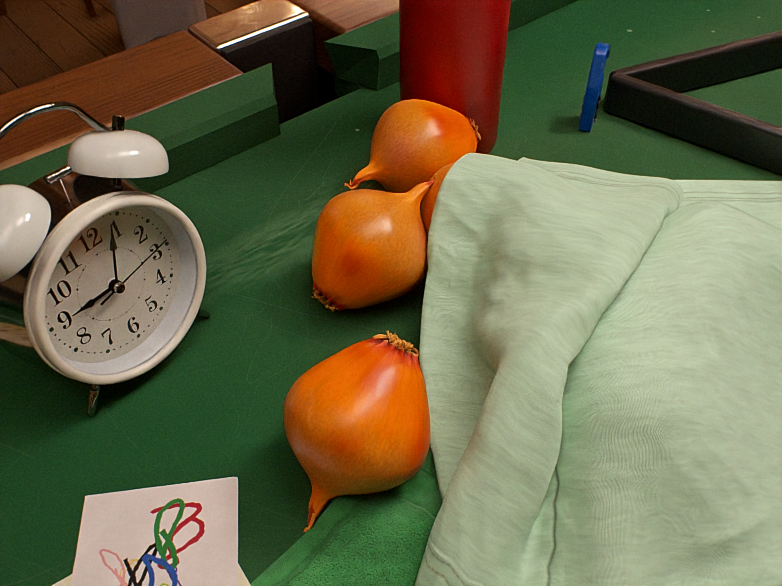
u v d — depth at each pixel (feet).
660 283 1.209
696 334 1.151
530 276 1.257
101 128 1.212
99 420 1.363
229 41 2.080
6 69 7.381
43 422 1.362
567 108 2.050
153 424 1.354
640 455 1.050
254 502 1.242
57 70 7.346
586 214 1.299
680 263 1.241
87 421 1.362
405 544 1.147
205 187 1.838
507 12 1.655
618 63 2.212
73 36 7.835
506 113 2.039
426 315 1.431
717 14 2.415
